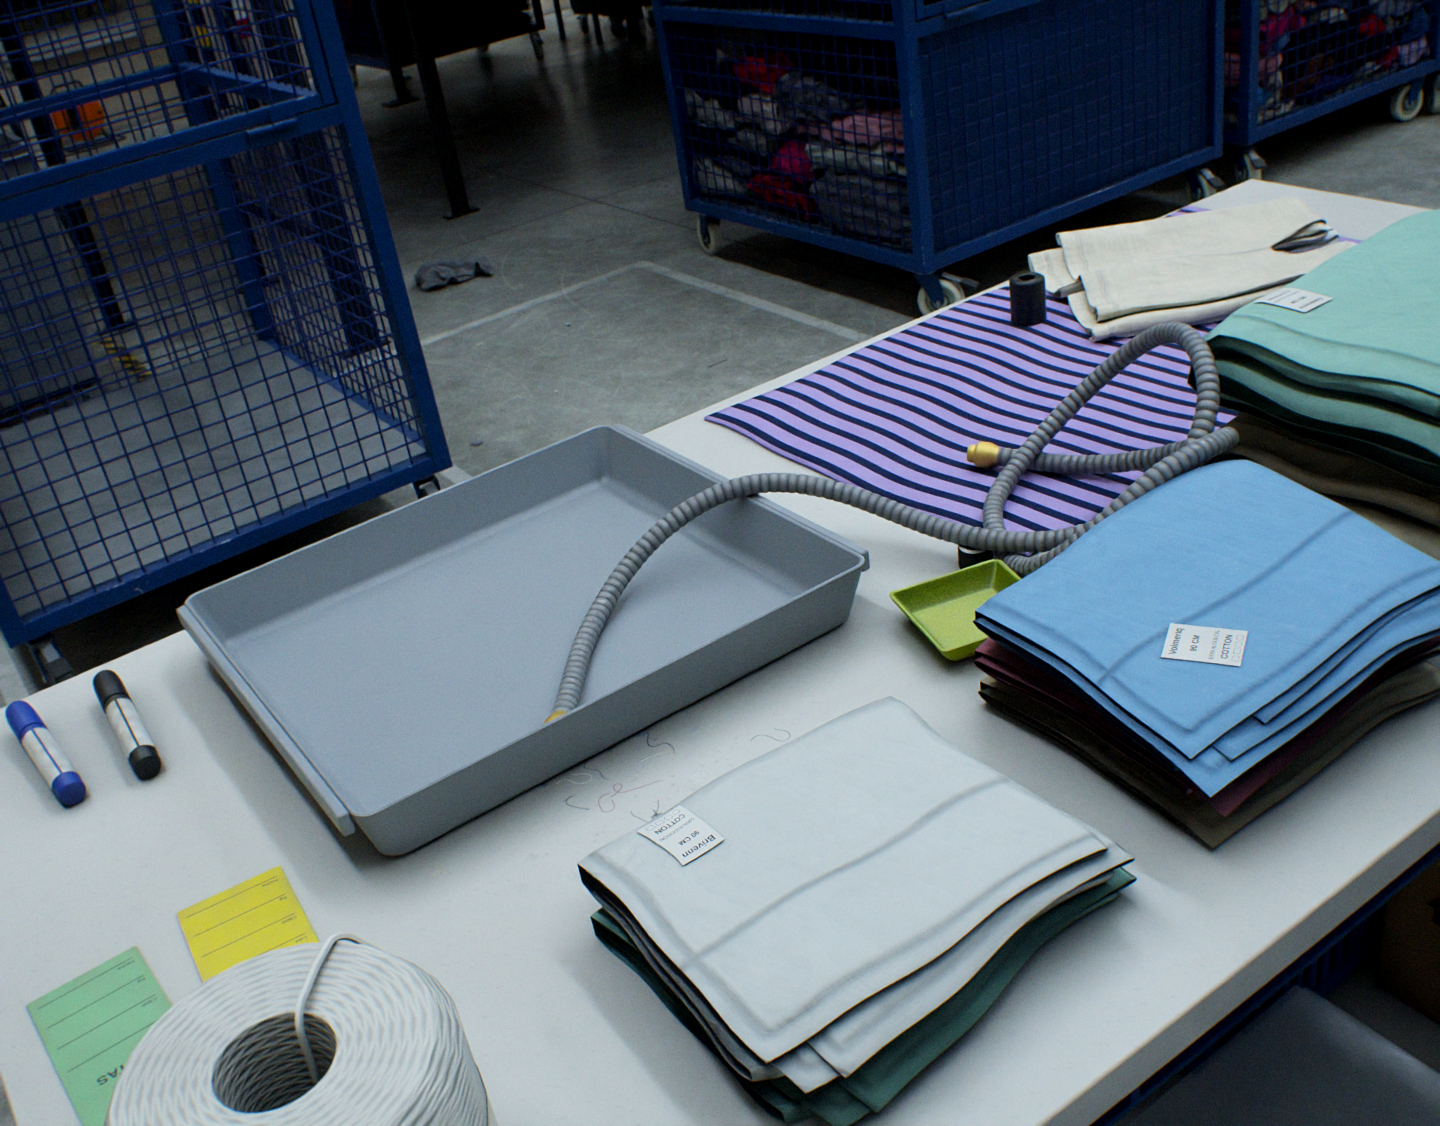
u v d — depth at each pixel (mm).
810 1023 647
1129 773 809
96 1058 758
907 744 802
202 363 3919
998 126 3754
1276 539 851
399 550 1174
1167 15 3966
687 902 718
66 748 1029
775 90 4007
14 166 3777
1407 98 4788
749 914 703
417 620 1102
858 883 712
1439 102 4796
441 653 1054
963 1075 666
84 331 4063
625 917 748
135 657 1128
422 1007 549
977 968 673
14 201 2494
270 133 2698
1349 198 1608
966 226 3811
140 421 3604
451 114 7376
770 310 4166
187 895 866
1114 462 1106
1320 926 729
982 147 3748
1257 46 4186
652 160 5894
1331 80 4478
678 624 1038
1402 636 785
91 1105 729
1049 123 3853
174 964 814
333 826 903
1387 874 755
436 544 1190
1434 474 909
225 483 3179
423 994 555
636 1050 709
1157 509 890
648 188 5526
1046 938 712
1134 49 3914
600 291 4550
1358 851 747
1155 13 3937
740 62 4098
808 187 4219
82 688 1099
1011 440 1210
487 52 8890
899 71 3520
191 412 3601
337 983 567
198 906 853
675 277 4555
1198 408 973
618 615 1062
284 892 853
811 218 4142
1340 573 816
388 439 3248
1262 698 759
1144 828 788
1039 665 838
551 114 6987
